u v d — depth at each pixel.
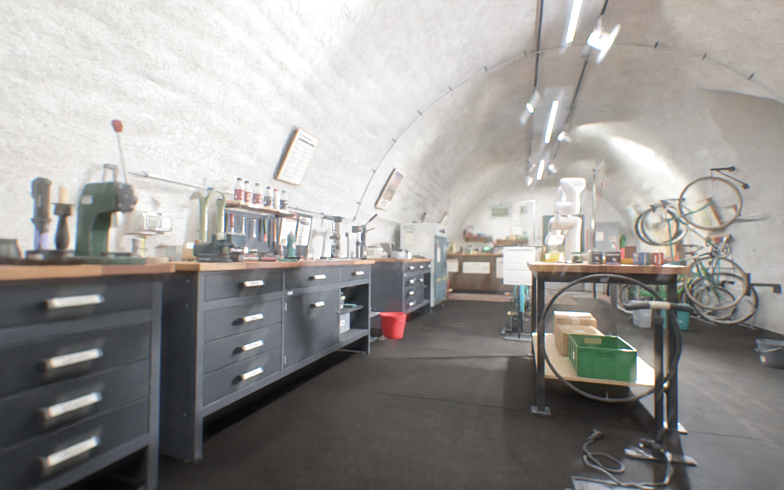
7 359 1.024
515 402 2.330
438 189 7.381
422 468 1.598
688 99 4.333
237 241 1.796
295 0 2.292
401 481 1.504
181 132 2.205
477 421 2.058
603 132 6.283
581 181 2.766
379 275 4.582
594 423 2.046
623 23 3.564
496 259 8.892
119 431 1.310
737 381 2.766
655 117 5.091
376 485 1.477
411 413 2.155
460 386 2.609
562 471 1.585
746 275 4.700
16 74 1.498
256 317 1.932
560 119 6.162
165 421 1.662
